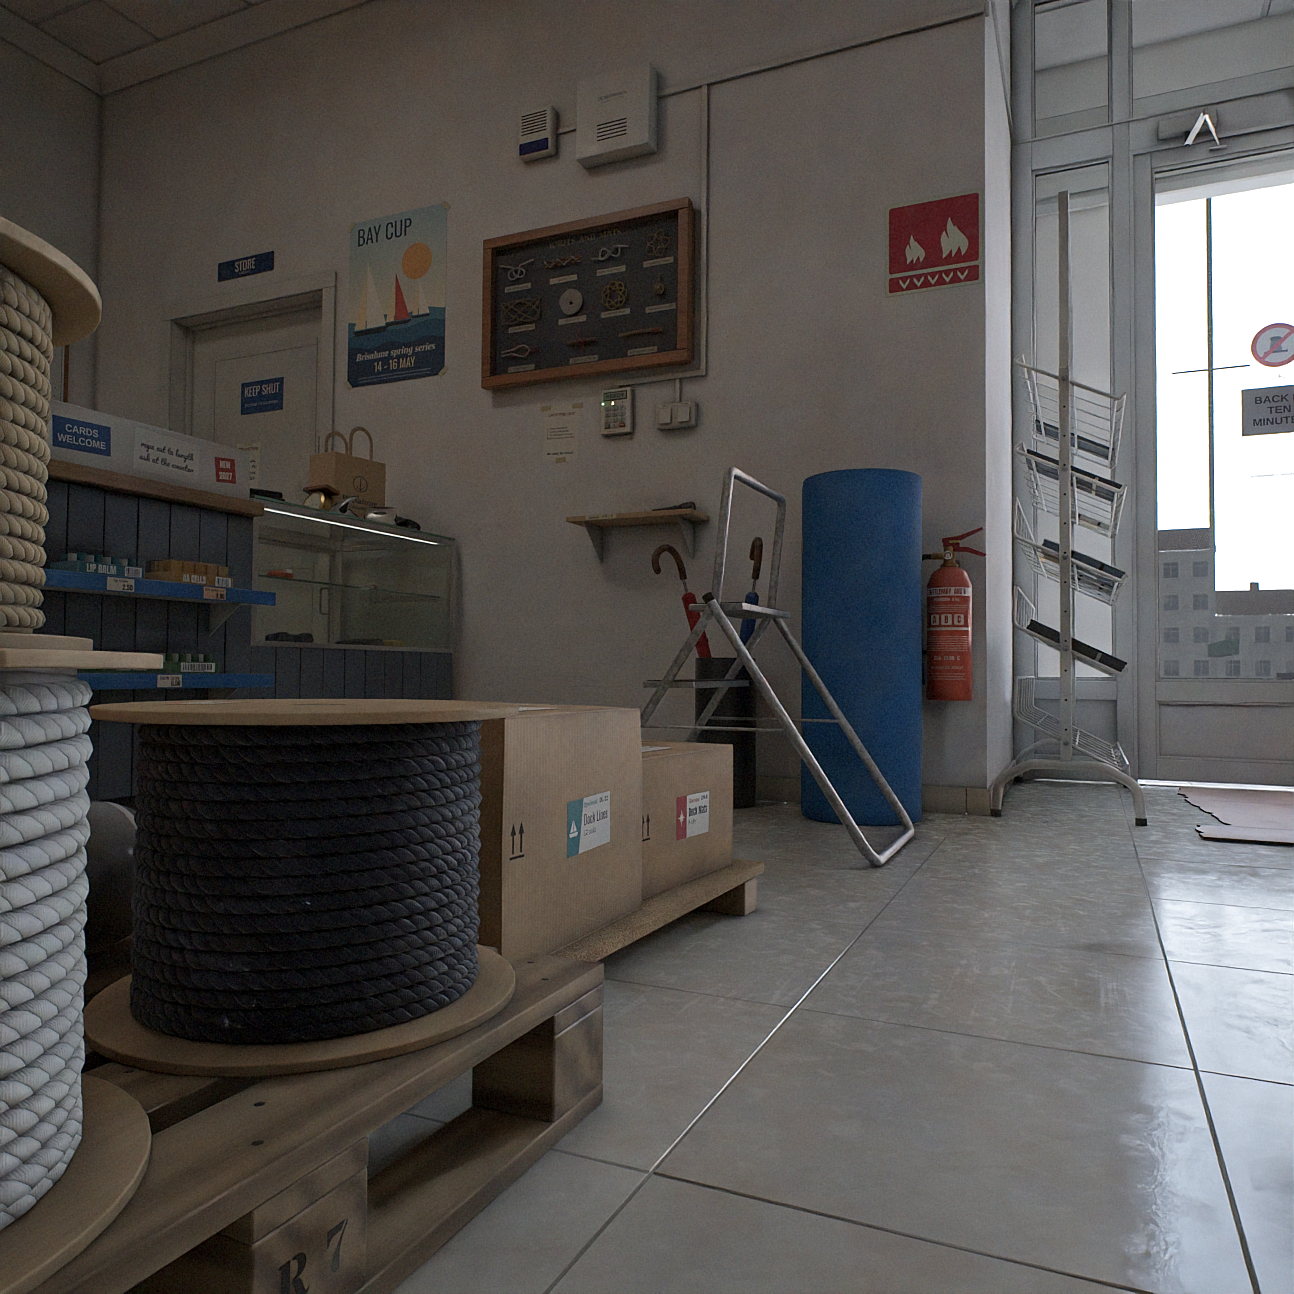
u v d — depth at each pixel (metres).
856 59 3.205
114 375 4.673
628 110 3.469
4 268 0.522
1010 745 3.870
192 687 2.467
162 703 0.866
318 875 0.737
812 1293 0.667
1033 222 4.060
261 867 0.725
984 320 3.010
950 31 3.081
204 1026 0.726
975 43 3.048
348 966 0.743
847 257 3.196
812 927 1.632
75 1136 0.554
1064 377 2.888
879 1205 0.778
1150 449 3.846
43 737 0.505
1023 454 2.947
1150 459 3.845
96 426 2.394
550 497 3.638
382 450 3.978
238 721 0.694
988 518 3.058
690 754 1.626
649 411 3.479
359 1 4.089
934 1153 0.863
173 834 0.742
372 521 3.327
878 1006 1.245
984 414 3.001
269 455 4.383
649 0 3.532
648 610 3.455
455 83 3.884
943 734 3.021
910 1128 0.911
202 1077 0.686
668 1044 1.112
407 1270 0.680
